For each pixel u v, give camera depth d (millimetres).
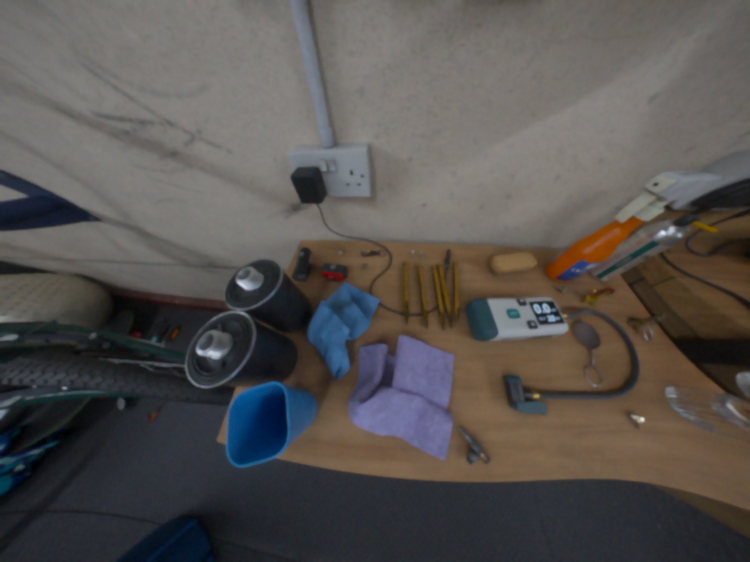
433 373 241
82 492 649
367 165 281
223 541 564
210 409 857
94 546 573
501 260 319
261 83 220
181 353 446
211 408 860
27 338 248
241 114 253
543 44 165
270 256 597
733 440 173
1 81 226
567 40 159
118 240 580
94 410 823
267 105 244
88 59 194
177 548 502
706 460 164
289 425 139
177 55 188
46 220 406
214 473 692
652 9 141
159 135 273
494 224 406
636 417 181
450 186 339
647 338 240
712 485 155
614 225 226
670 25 147
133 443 740
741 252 290
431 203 376
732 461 164
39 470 700
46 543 592
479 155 285
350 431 207
